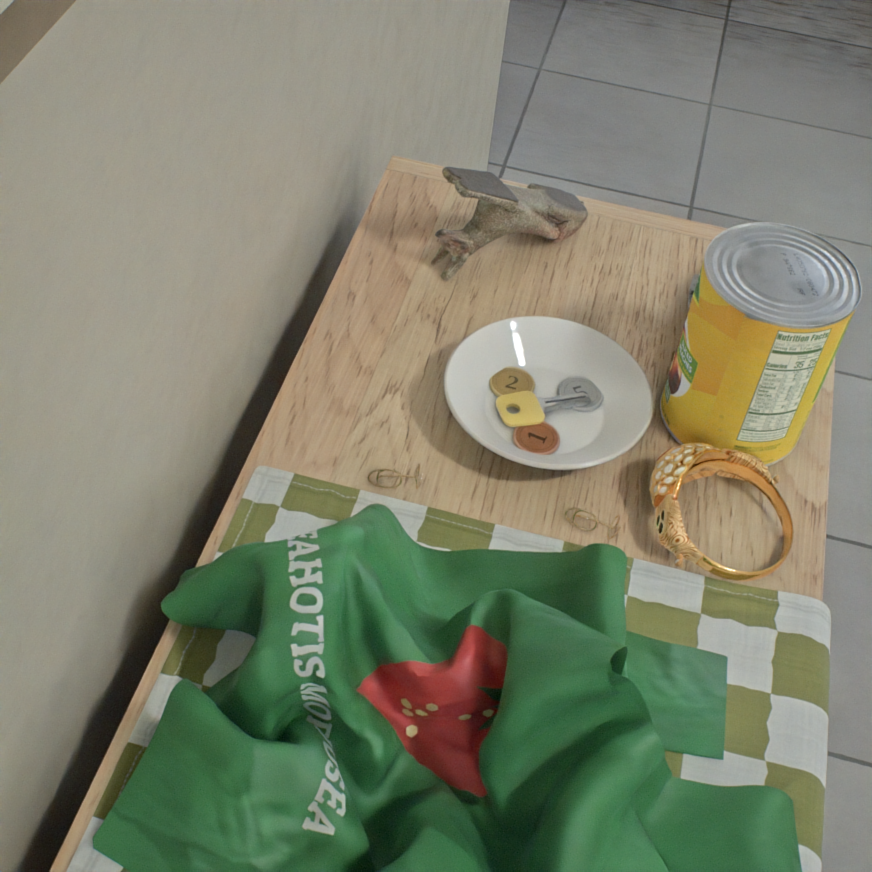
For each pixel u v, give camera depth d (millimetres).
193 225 542
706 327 613
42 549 464
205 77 513
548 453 642
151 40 451
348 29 721
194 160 524
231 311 627
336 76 720
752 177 2241
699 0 2651
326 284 822
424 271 744
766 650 581
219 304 605
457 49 1110
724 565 616
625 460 656
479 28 1207
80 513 493
